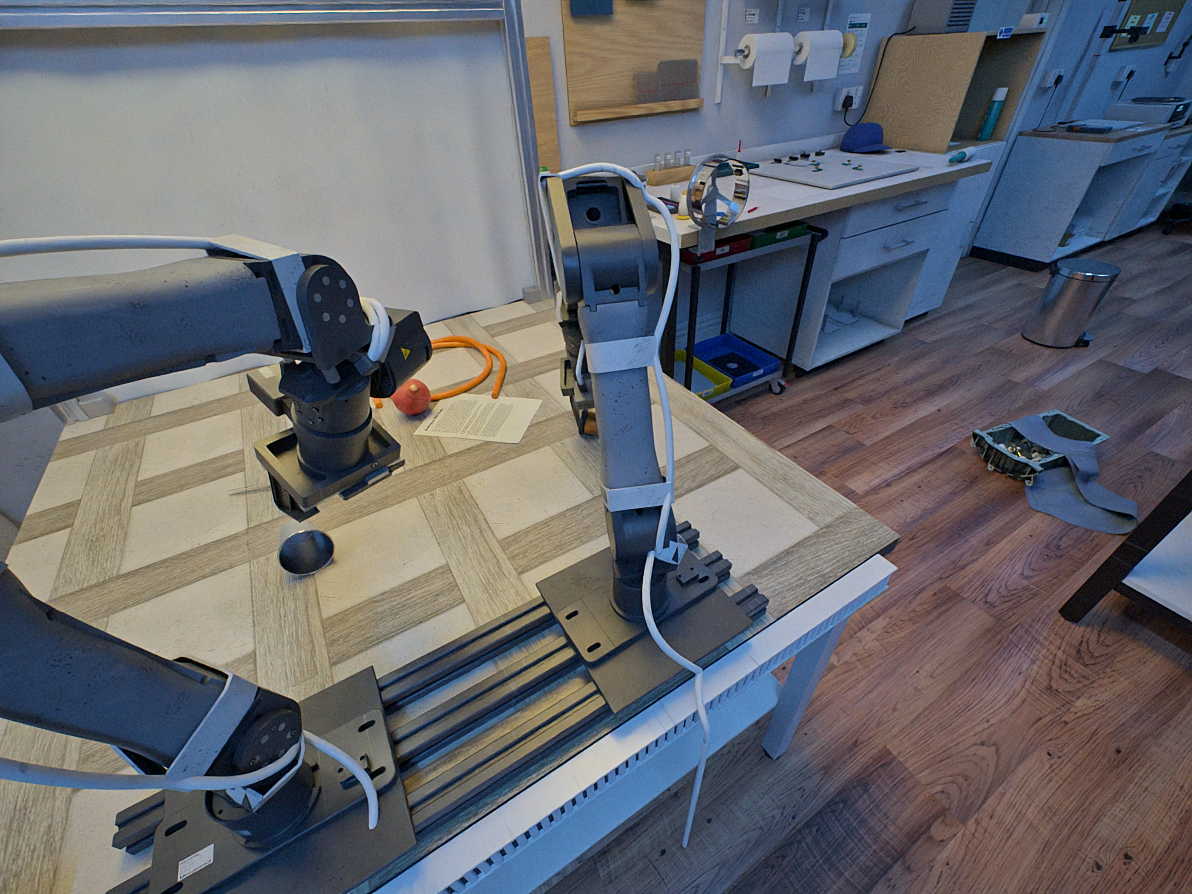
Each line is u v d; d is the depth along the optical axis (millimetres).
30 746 524
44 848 455
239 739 355
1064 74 3245
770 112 2239
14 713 242
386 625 618
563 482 810
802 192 1809
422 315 1299
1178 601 1223
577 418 872
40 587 687
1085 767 1156
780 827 1090
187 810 432
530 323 1293
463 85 1083
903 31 2388
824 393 2412
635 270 440
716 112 2101
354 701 510
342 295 356
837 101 2379
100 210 899
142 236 294
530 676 529
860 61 2346
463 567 684
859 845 1060
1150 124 3266
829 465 2005
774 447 2107
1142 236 3976
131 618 642
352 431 421
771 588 637
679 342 2678
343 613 634
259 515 779
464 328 1285
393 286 1223
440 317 1333
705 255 1760
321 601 650
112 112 852
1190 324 2803
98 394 1022
